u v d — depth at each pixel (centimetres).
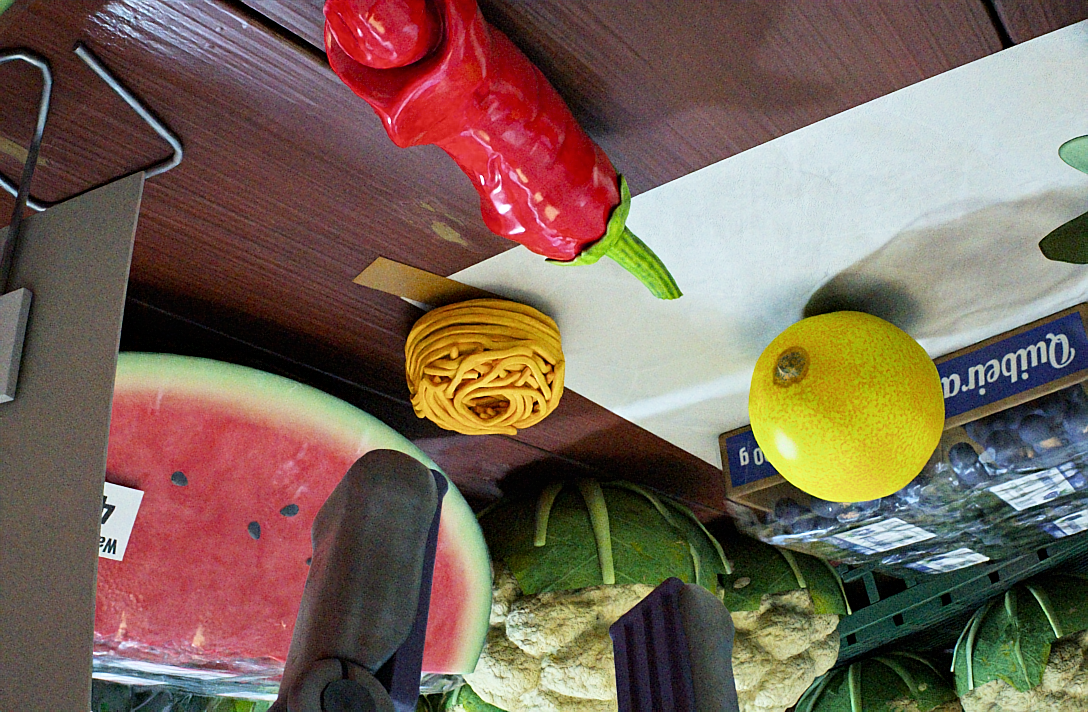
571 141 22.5
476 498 55.2
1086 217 19.4
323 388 35.7
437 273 31.9
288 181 26.5
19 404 19.1
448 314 32.4
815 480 33.6
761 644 59.1
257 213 27.8
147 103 22.8
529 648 45.3
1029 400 37.7
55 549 17.1
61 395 18.7
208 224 28.1
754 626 59.2
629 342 37.6
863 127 25.8
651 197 28.6
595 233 23.8
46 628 16.4
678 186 28.1
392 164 26.3
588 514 47.6
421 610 10.6
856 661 82.7
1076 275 34.6
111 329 18.9
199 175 25.8
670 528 48.8
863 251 32.2
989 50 22.7
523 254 31.1
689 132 25.8
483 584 42.6
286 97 23.3
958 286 35.0
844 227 30.7
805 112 25.1
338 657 9.6
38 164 24.4
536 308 34.5
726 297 34.7
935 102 24.7
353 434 35.8
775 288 34.3
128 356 29.3
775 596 60.1
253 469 33.5
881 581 106.9
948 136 26.2
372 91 18.2
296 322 34.3
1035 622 65.4
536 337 32.7
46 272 20.5
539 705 47.4
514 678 46.4
